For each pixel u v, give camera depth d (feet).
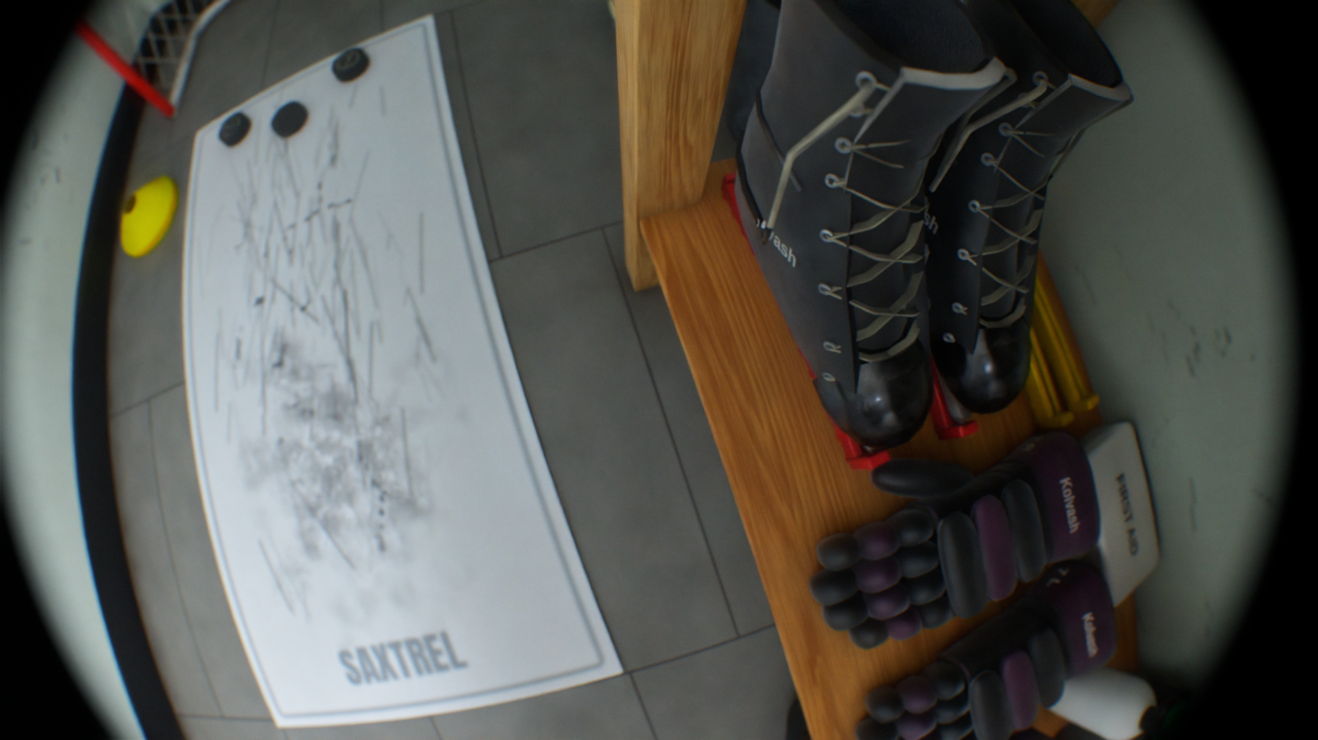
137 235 2.240
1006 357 1.062
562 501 2.096
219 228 2.360
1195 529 1.039
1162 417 1.193
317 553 1.990
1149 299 1.175
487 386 2.182
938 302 1.150
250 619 1.887
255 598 1.916
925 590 1.162
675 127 1.169
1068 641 1.065
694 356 1.508
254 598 1.916
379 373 2.186
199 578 1.928
